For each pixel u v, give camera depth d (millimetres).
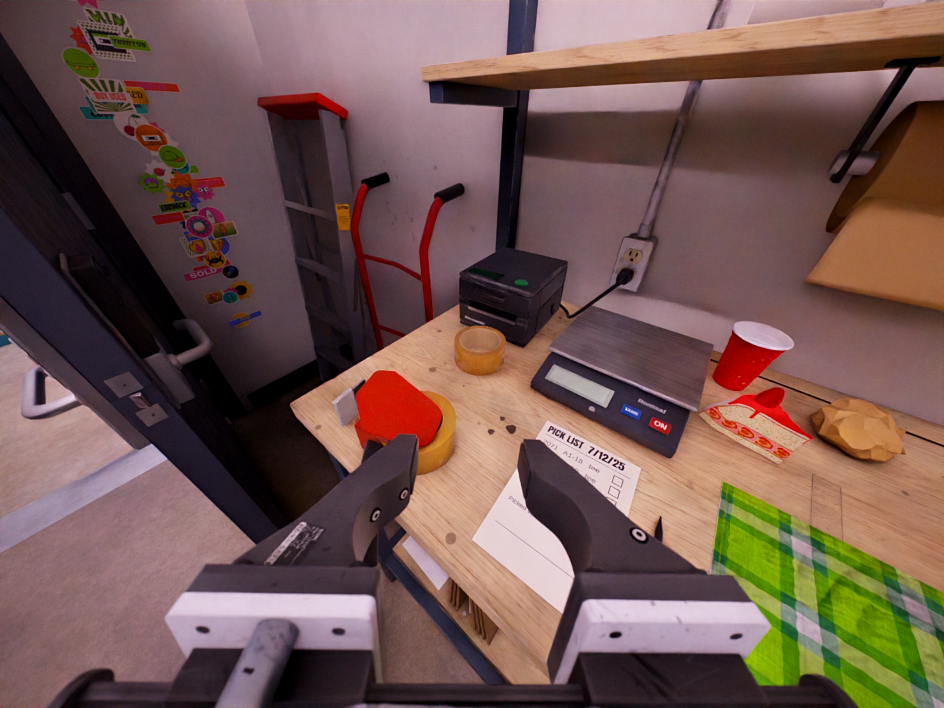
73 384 377
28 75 814
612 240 668
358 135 1020
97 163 959
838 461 428
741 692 67
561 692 69
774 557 332
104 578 1039
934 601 302
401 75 812
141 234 1089
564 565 325
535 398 523
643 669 69
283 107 1064
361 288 1339
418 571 879
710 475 410
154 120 1016
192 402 692
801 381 560
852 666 266
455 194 799
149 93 987
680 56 292
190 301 1269
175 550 1108
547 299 645
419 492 389
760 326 519
